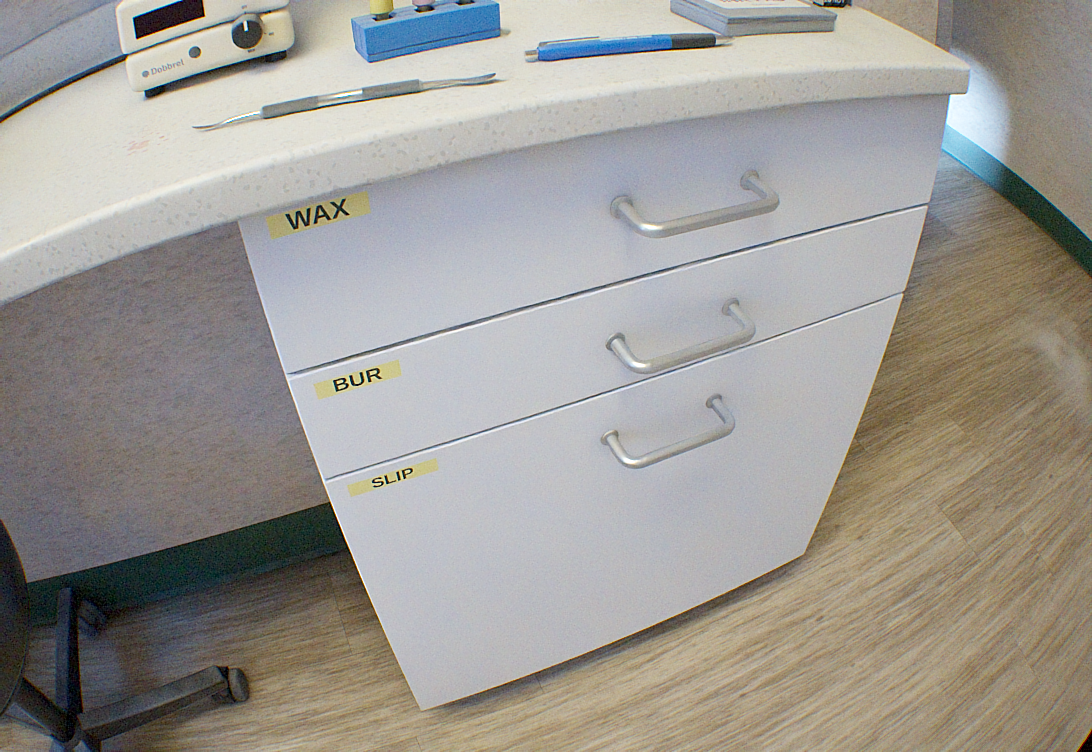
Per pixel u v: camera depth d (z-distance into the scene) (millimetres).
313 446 476
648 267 494
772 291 562
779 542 876
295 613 1008
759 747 828
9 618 475
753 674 914
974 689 823
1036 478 1112
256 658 947
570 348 513
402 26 415
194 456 891
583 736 864
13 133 438
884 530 1076
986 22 1693
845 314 625
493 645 749
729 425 591
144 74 401
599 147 419
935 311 1493
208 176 320
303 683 921
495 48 430
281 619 999
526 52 401
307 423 462
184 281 740
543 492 606
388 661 953
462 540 605
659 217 470
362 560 572
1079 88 1394
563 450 581
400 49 424
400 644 678
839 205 531
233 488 952
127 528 916
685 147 442
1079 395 1262
